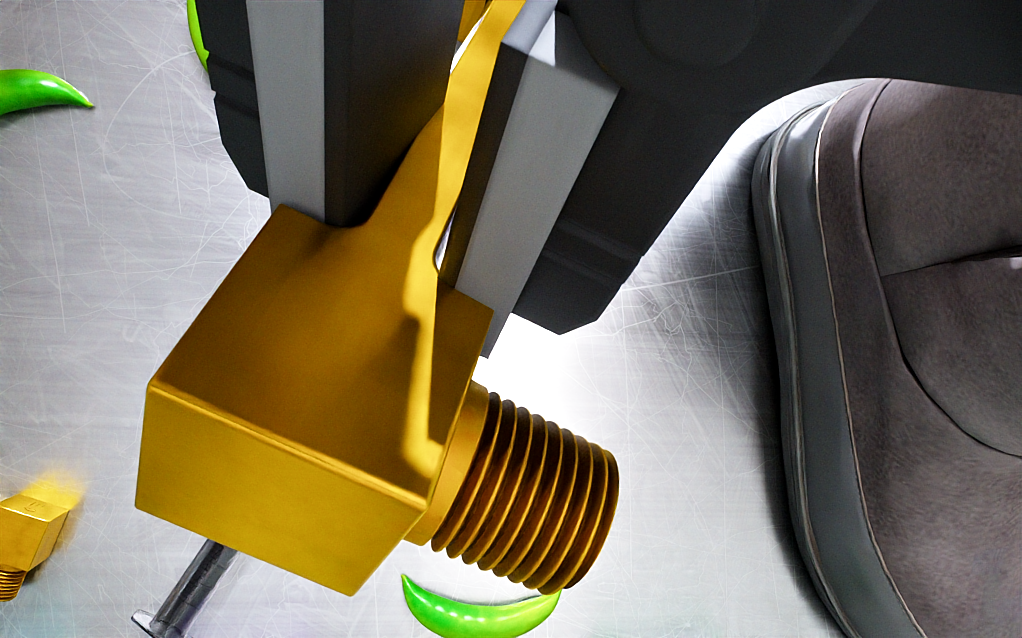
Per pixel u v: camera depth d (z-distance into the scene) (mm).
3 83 268
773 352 336
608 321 322
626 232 51
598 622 318
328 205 56
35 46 280
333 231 57
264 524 53
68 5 283
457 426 54
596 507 56
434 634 304
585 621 317
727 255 333
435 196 64
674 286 328
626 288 324
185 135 290
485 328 57
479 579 308
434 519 54
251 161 62
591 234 53
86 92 283
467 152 70
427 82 63
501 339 312
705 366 330
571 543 55
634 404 323
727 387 332
